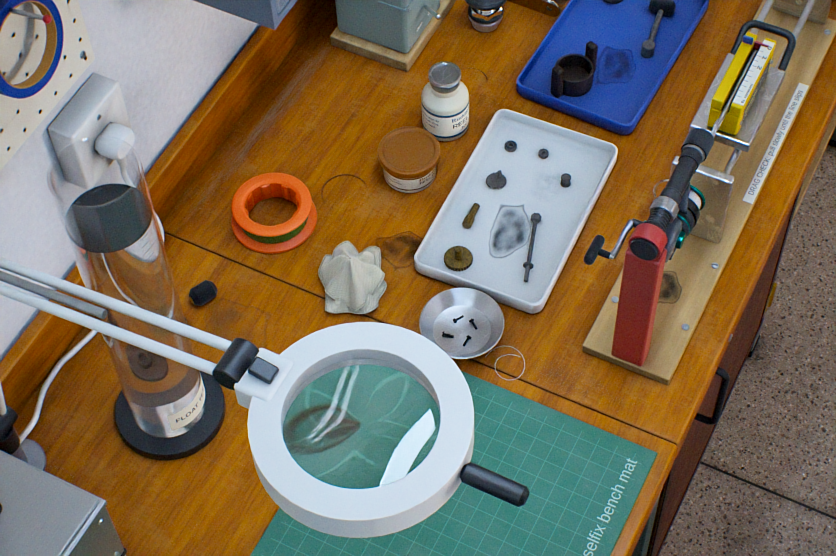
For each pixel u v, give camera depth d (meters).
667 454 1.540
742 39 1.687
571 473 1.528
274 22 1.492
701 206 1.551
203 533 1.507
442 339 1.619
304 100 1.839
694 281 1.648
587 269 1.678
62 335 1.618
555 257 1.684
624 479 1.522
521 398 1.581
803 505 2.487
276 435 1.074
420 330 1.608
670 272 1.657
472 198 1.737
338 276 1.643
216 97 1.753
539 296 1.654
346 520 1.035
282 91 1.849
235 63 1.783
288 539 1.497
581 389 1.588
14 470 1.336
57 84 1.433
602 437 1.550
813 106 1.804
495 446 1.549
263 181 1.727
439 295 1.635
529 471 1.531
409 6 1.792
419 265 1.665
